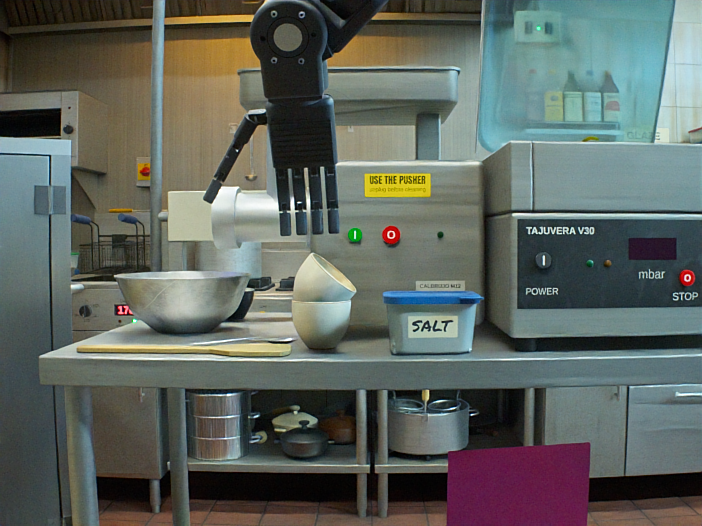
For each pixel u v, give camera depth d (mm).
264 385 948
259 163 3242
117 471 2574
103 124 3185
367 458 2679
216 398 2622
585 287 981
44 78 3241
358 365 946
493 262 1115
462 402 2844
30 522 1489
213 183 888
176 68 3235
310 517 2609
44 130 3229
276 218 1197
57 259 1520
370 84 1112
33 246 1494
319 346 1026
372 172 1125
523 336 986
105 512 2598
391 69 1111
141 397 2526
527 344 998
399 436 2659
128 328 1263
